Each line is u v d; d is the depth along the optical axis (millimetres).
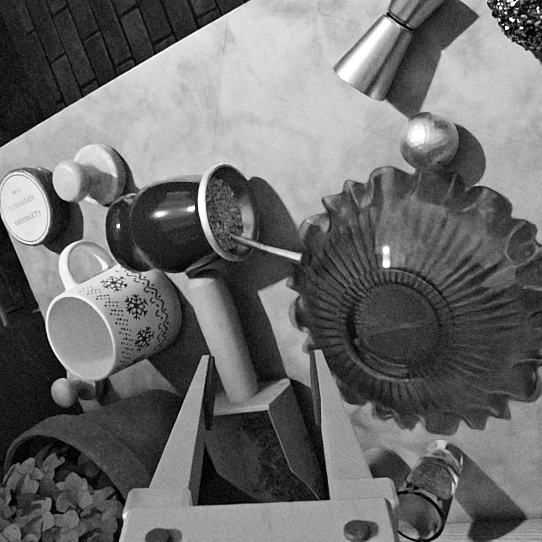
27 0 1749
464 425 551
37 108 1826
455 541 555
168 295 646
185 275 648
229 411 589
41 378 971
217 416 637
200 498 733
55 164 689
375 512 156
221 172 560
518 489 544
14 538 508
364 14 491
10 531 511
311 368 244
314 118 536
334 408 217
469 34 460
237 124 571
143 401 670
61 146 678
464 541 550
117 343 589
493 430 540
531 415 520
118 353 593
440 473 516
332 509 158
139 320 612
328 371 240
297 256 552
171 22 1560
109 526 547
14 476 567
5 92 1868
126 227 568
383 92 474
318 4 506
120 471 557
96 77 1716
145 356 642
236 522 156
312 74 525
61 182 615
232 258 542
